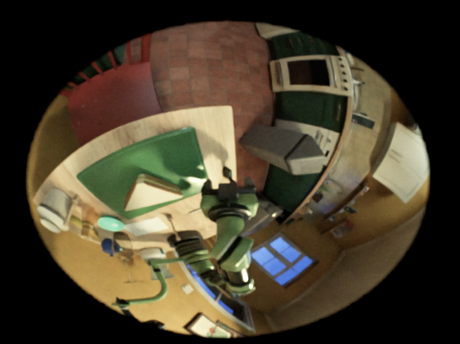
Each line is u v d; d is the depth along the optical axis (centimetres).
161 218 30.1
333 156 73.8
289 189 153.5
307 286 66.5
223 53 30.6
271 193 197.4
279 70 48.6
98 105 12.8
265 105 97.4
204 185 23.1
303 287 67.7
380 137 35.6
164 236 37.7
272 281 101.2
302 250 157.8
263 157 112.3
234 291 9.2
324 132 71.1
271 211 173.7
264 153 95.7
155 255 35.3
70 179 7.7
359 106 37.1
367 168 69.0
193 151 21.9
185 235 39.8
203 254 35.6
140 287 14.4
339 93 30.4
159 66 25.6
